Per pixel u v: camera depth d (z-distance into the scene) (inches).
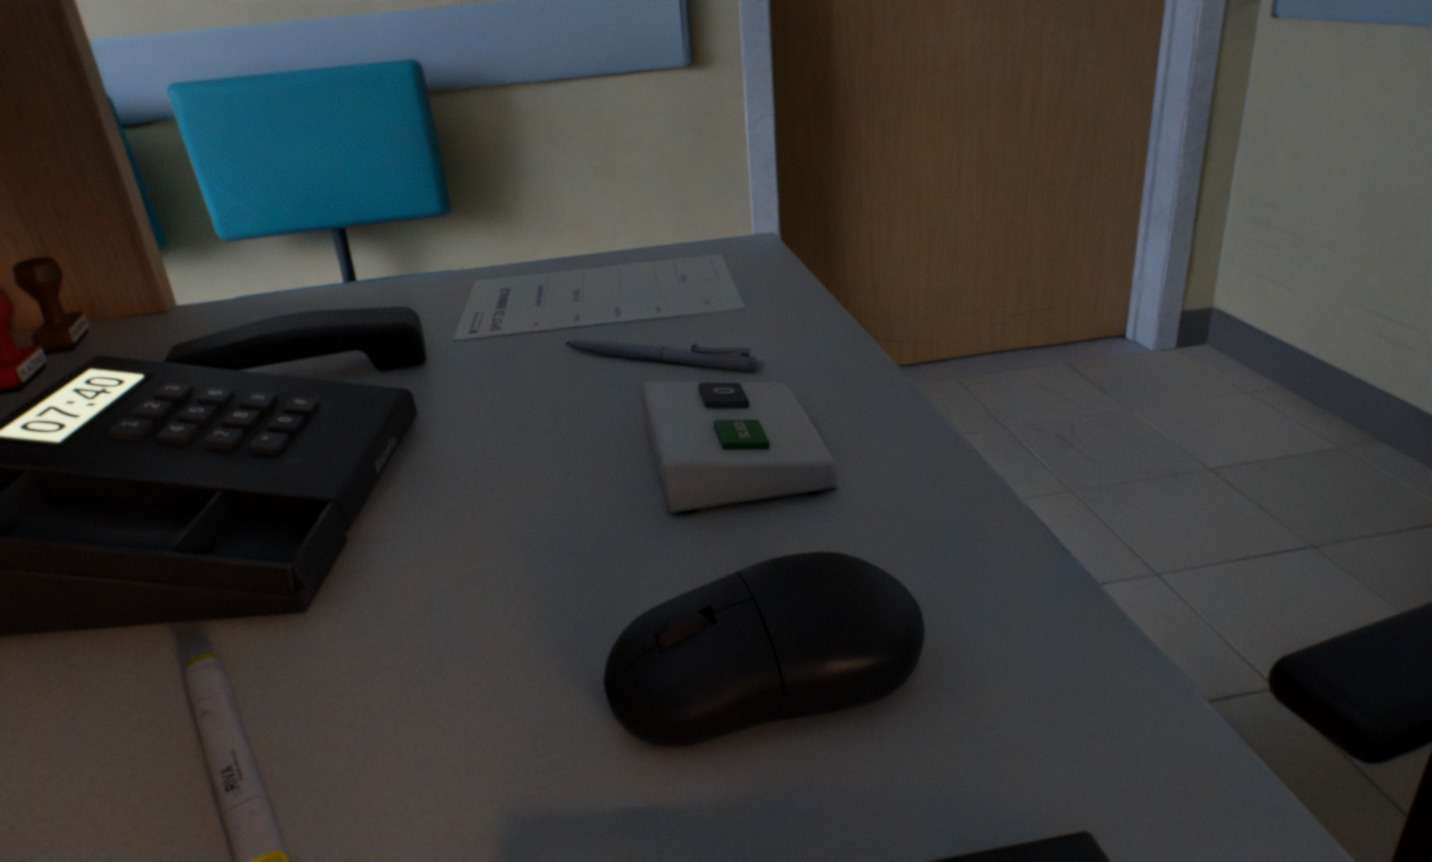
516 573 16.22
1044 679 12.98
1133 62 88.82
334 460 18.33
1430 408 73.07
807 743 12.26
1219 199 91.84
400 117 71.76
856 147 87.79
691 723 11.85
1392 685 16.24
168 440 17.97
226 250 77.96
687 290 29.32
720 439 17.68
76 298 30.91
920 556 15.82
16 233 29.75
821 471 17.47
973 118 88.51
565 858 10.91
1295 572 63.17
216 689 13.20
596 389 23.06
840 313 26.62
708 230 84.43
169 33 70.09
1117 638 13.62
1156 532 68.56
